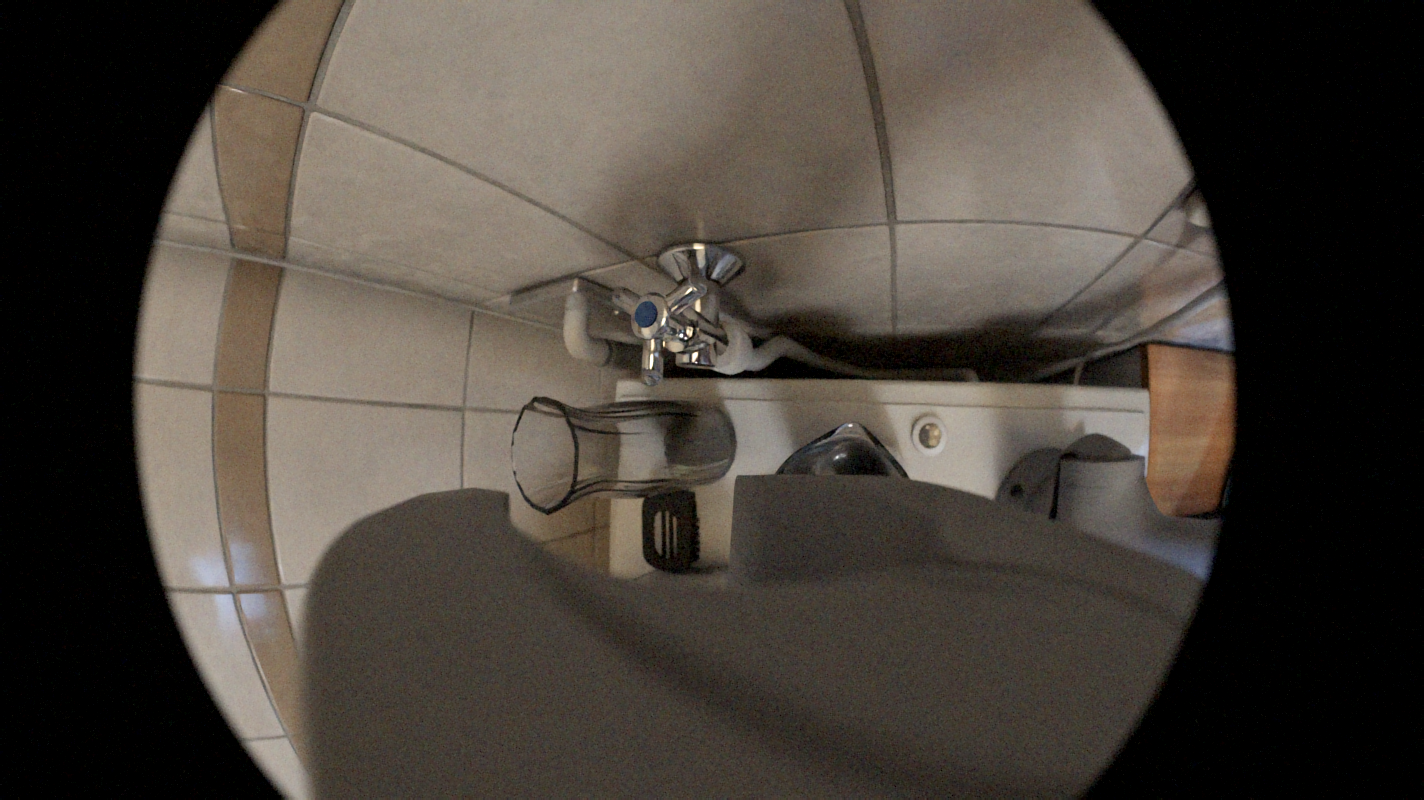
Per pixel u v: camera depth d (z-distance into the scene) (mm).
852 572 59
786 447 344
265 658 122
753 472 359
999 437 244
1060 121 56
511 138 111
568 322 309
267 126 54
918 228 153
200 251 94
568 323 309
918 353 442
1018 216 115
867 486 59
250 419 153
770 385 359
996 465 243
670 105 100
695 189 150
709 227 185
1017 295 197
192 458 99
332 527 214
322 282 205
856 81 78
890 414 297
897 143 100
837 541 64
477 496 59
